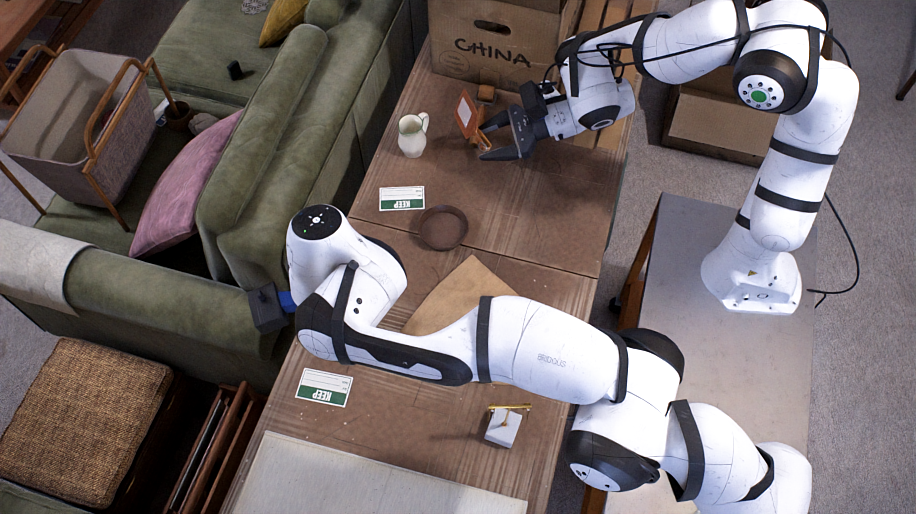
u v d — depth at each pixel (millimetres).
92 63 1942
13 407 2159
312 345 968
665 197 1767
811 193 1266
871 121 2713
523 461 1350
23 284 1710
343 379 1428
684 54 1180
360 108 1789
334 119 1690
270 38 2237
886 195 2544
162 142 2099
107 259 1713
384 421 1387
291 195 1579
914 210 2513
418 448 1362
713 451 878
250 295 1130
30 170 1805
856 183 2570
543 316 902
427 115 1662
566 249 1576
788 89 1073
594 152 1708
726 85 2715
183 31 2326
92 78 1987
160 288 1664
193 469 1819
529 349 883
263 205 1561
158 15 2994
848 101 1119
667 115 2594
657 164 2610
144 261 1908
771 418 1493
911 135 2680
